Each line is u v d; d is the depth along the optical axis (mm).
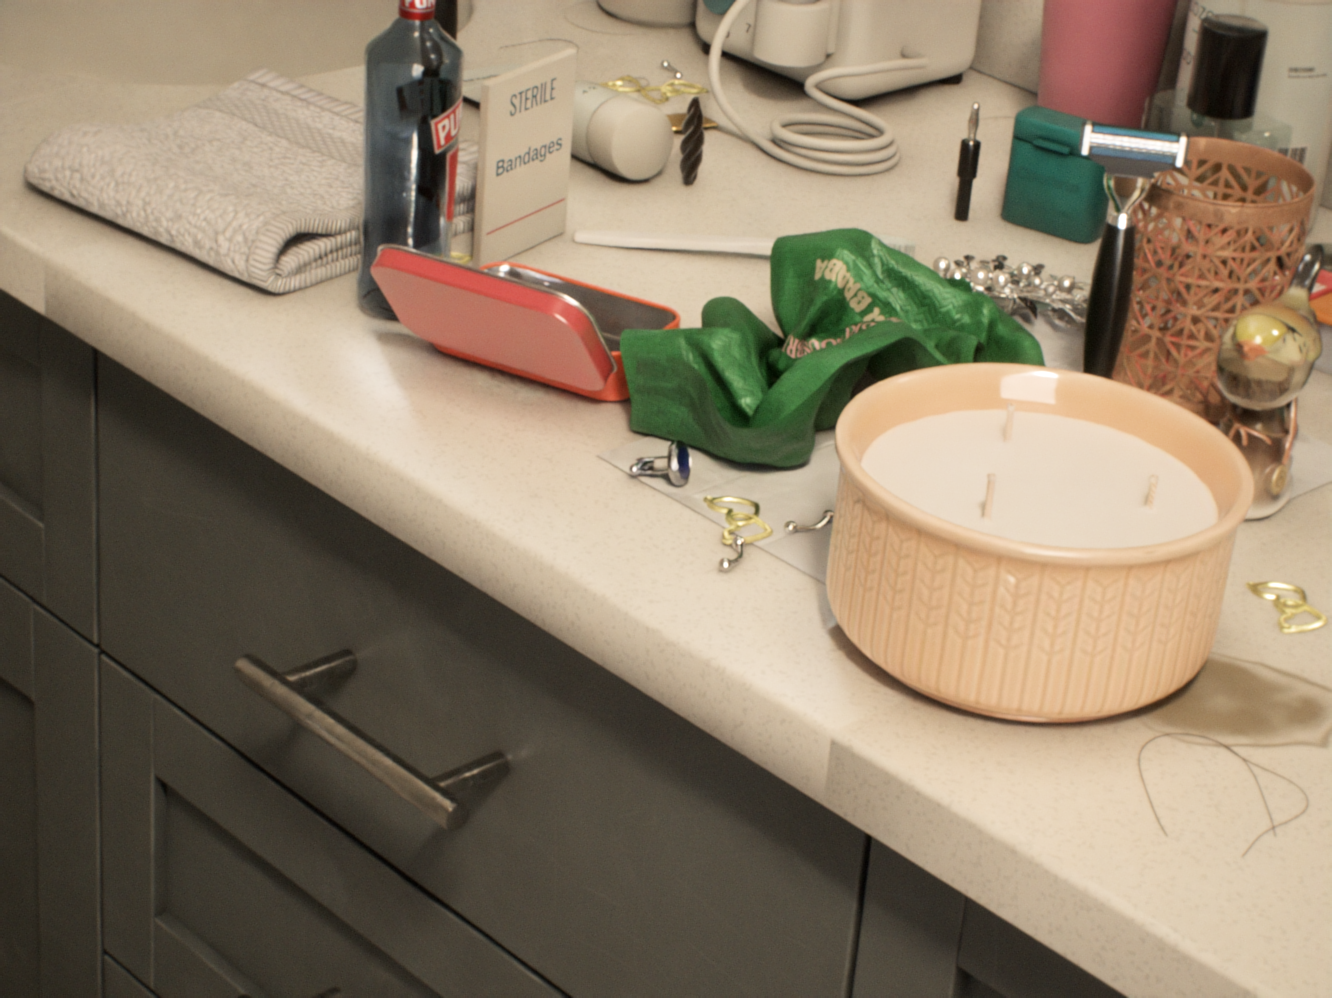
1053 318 1272
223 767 1317
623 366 1172
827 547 1083
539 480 1114
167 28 1861
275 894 1328
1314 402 1232
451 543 1101
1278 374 1083
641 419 1146
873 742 966
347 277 1270
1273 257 1173
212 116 1371
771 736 993
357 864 1255
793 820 1035
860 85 1497
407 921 1237
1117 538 980
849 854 1018
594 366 1143
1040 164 1365
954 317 1191
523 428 1153
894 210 1390
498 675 1143
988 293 1278
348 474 1139
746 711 1000
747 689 996
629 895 1117
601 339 1139
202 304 1234
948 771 954
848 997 1042
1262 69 1290
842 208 1387
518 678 1134
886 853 1003
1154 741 980
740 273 1308
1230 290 1249
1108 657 961
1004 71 1563
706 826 1072
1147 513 997
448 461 1123
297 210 1257
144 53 1868
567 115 1304
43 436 1359
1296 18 1332
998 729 979
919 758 959
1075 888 906
